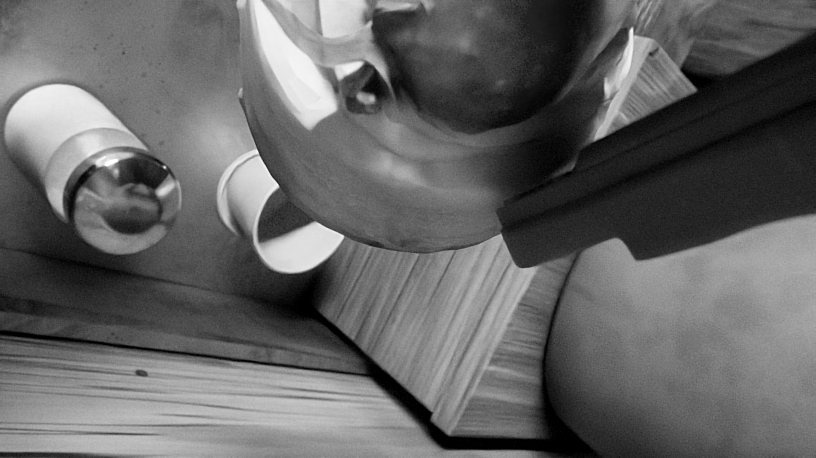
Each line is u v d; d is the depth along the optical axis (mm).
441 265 508
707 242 79
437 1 90
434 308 503
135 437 326
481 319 473
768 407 374
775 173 69
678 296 416
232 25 461
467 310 483
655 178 80
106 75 422
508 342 468
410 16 93
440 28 91
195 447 342
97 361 376
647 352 425
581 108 115
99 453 301
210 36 454
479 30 91
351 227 138
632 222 85
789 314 377
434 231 131
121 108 435
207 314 483
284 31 86
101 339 391
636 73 440
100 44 412
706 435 401
